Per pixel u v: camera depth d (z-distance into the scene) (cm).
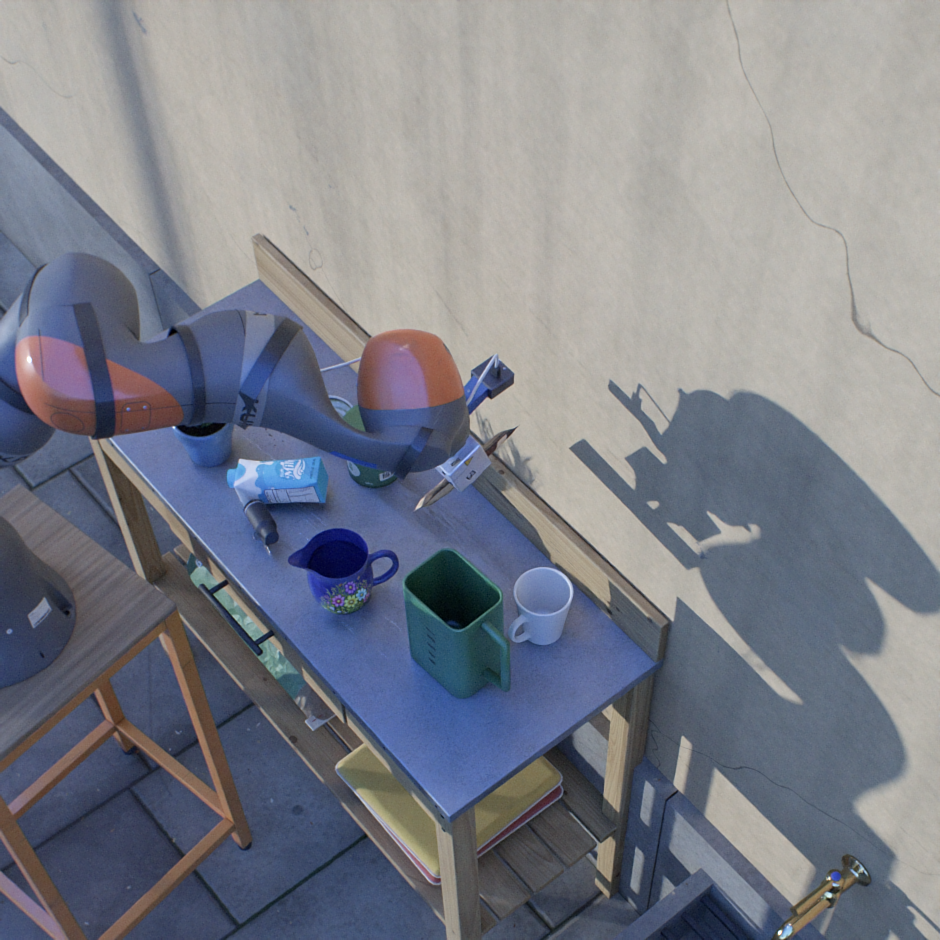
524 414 233.8
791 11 143.9
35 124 345.2
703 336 184.8
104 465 282.3
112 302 181.4
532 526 248.7
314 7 215.1
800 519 190.3
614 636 243.3
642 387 202.4
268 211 268.2
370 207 236.0
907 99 138.7
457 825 233.1
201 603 310.2
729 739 240.4
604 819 286.4
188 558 316.0
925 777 200.8
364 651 240.9
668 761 263.9
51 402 177.8
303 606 245.2
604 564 238.4
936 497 166.9
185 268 319.3
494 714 235.3
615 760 267.5
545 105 184.0
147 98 283.4
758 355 178.2
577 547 240.1
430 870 274.1
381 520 254.5
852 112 145.0
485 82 191.5
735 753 241.5
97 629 241.8
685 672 239.5
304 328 277.1
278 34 228.2
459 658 226.6
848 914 241.6
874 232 151.6
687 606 226.7
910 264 150.1
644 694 249.0
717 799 256.6
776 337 173.6
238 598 257.0
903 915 227.2
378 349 189.2
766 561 202.1
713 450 197.2
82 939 281.2
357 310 261.6
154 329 349.7
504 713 235.5
